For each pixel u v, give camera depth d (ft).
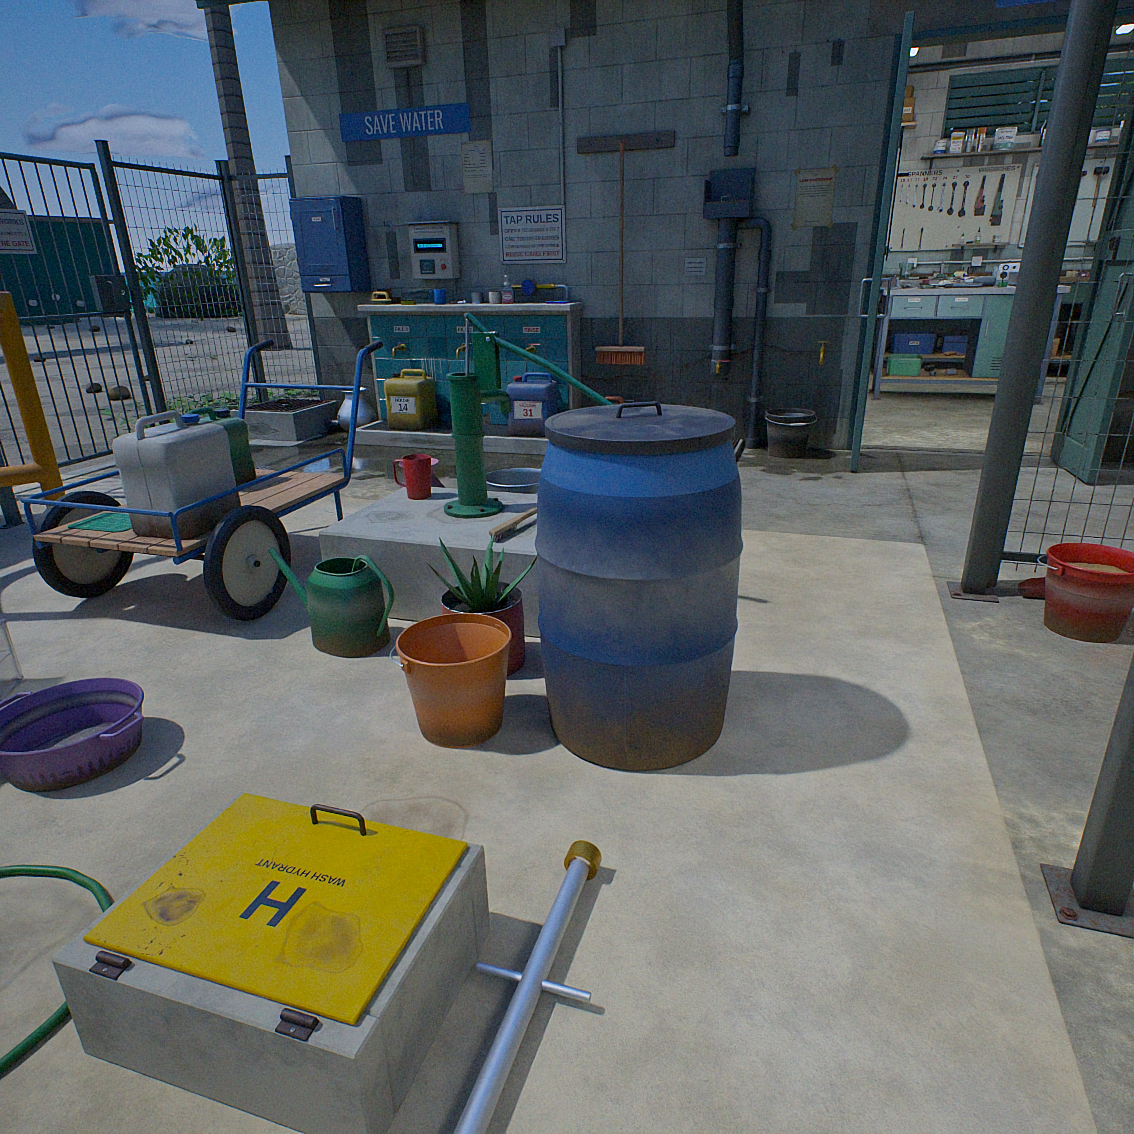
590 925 4.638
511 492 10.155
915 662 7.543
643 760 5.942
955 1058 3.839
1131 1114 3.587
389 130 16.462
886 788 5.771
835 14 13.375
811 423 15.168
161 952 3.691
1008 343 7.998
